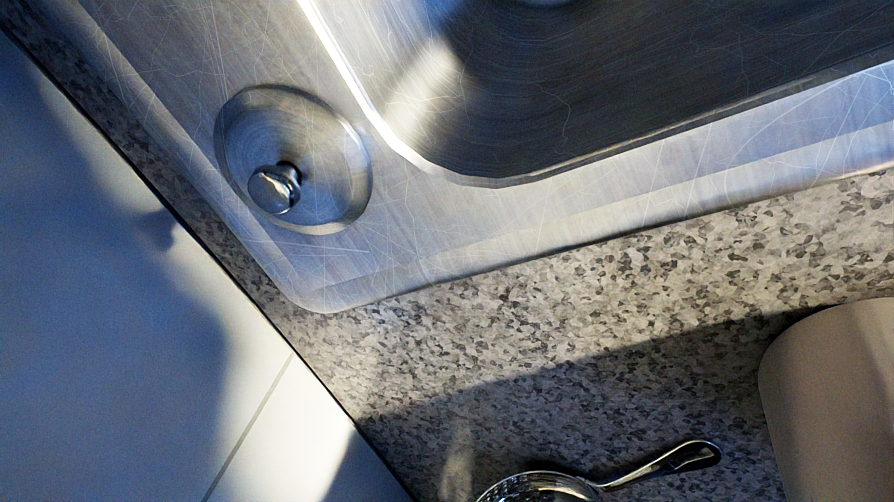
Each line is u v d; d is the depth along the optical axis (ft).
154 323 0.908
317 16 0.735
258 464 1.008
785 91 0.671
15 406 0.746
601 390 1.011
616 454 1.100
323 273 0.981
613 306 0.898
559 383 1.024
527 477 1.167
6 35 0.849
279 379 1.086
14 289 0.773
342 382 1.158
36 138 0.841
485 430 1.148
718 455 1.028
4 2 0.826
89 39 0.813
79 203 0.863
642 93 0.804
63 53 0.851
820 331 0.782
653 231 0.807
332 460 1.155
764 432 0.982
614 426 1.057
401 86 0.857
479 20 1.098
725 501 1.104
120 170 0.926
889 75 0.641
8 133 0.815
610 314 0.908
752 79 0.706
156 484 0.860
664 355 0.933
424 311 0.993
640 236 0.815
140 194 0.942
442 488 1.299
